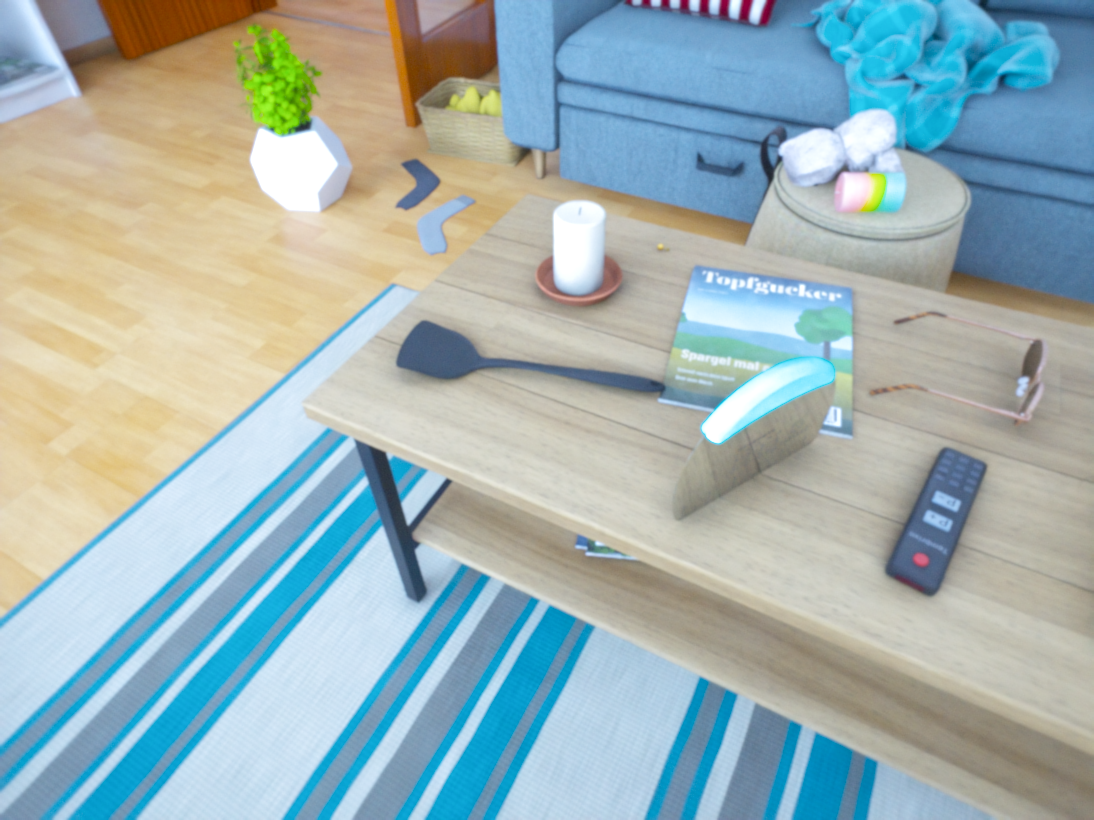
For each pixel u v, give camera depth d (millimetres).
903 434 735
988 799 743
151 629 1083
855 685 830
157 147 2335
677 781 911
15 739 972
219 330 1625
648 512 671
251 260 1834
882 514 664
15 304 1717
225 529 1213
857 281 932
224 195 2090
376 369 829
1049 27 1666
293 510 1239
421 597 1098
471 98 2144
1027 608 592
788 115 1596
